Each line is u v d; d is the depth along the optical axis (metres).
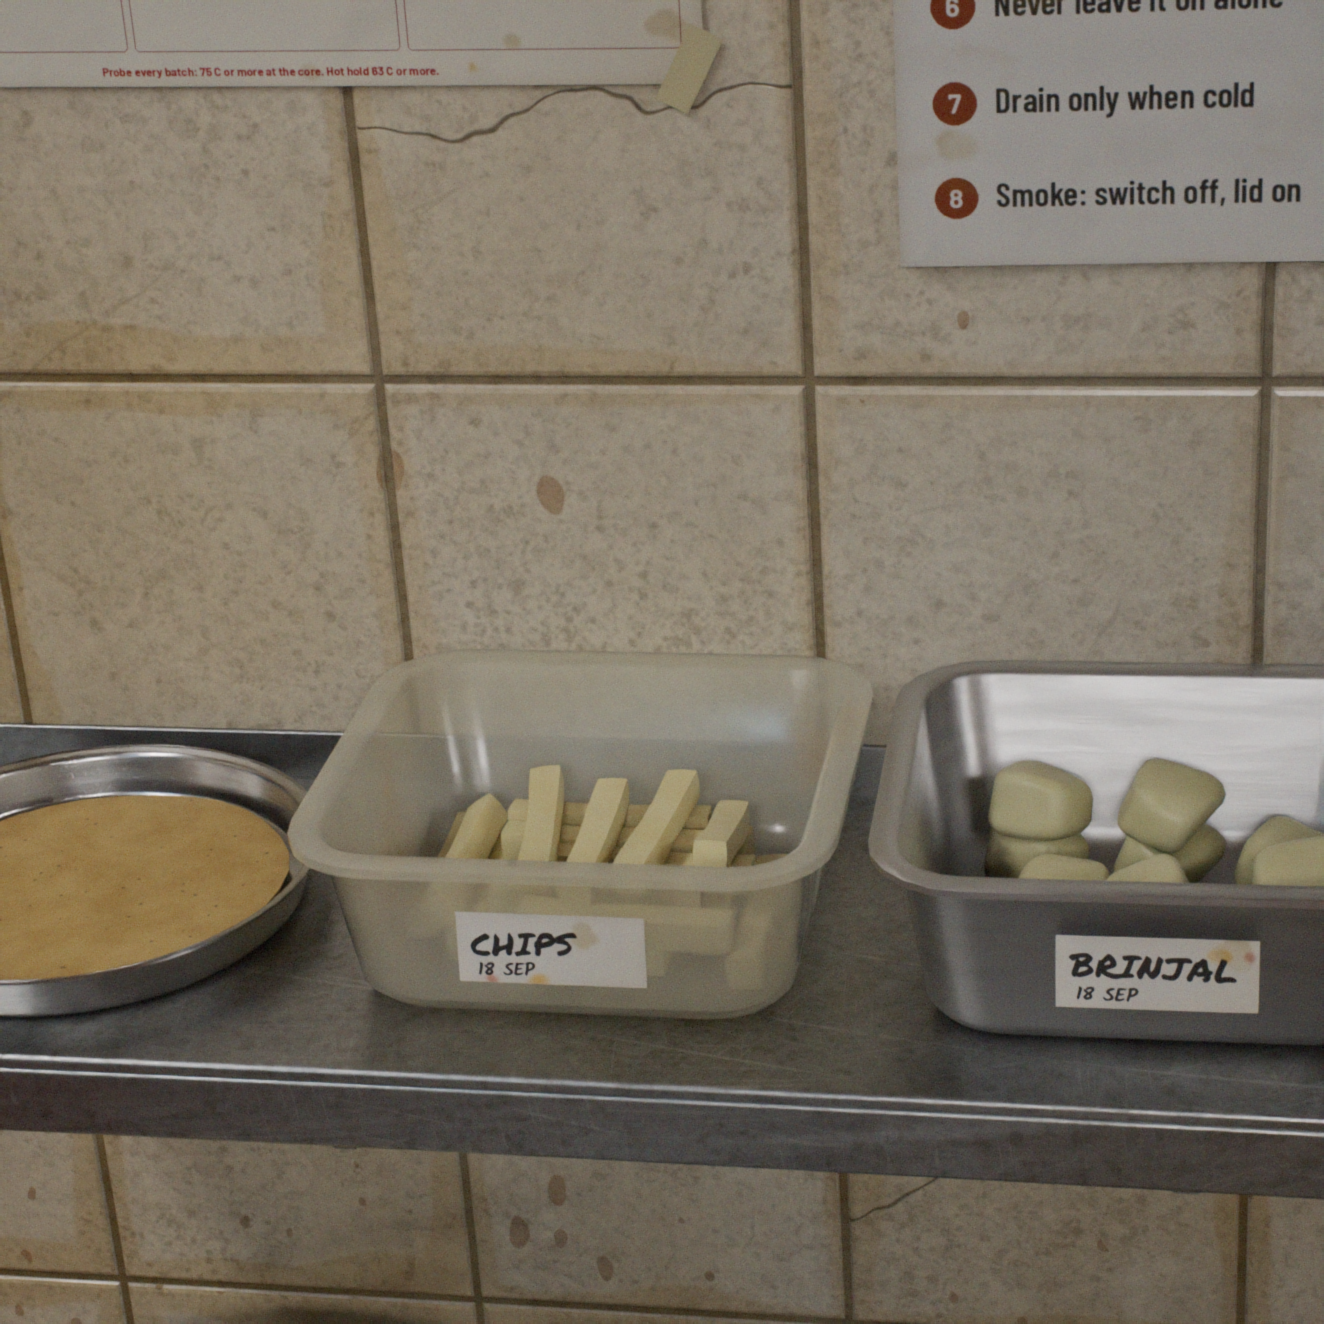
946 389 1.004
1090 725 1.011
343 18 0.980
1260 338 0.977
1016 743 1.018
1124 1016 0.903
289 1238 1.215
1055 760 1.017
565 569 1.058
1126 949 0.884
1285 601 1.016
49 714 1.123
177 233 1.027
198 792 1.094
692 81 0.969
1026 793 0.976
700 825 1.009
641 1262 1.190
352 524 1.065
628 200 0.993
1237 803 1.012
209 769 1.089
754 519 1.037
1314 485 0.996
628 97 0.978
